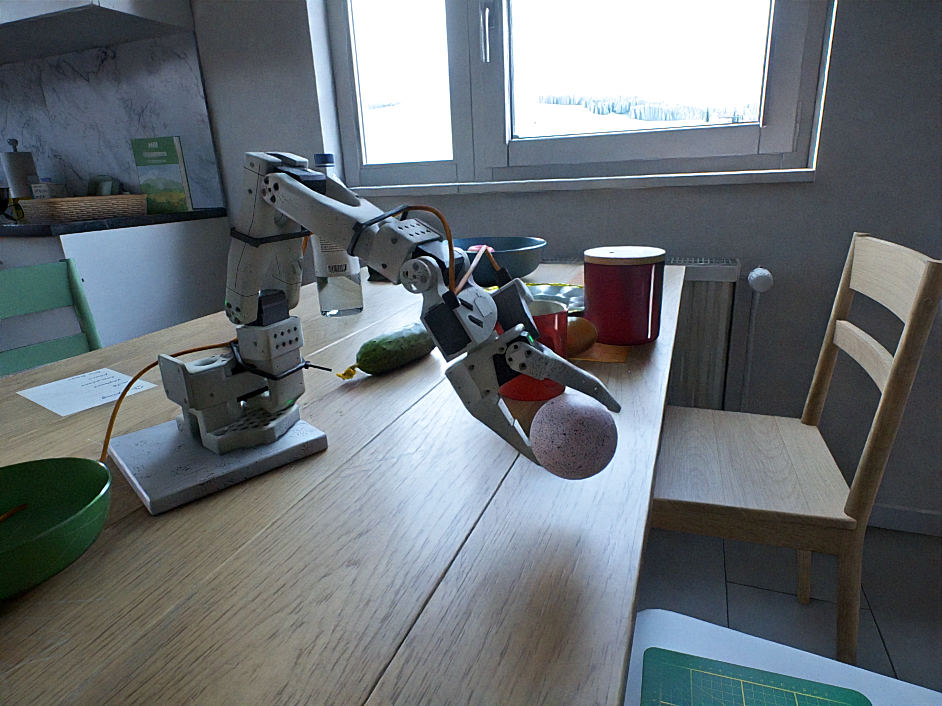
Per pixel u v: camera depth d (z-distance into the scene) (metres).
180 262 1.859
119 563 0.373
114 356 0.839
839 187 1.345
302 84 1.772
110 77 2.021
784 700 0.568
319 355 0.797
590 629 0.301
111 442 0.517
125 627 0.318
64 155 2.219
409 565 0.358
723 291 1.392
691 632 0.659
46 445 0.553
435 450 0.506
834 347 1.098
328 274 0.979
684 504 0.917
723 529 0.933
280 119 1.838
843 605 0.900
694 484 0.963
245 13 1.770
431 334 0.391
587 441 0.354
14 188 2.169
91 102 2.088
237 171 1.961
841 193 1.348
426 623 0.311
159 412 0.621
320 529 0.399
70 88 2.105
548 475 0.455
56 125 2.187
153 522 0.417
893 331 1.394
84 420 0.609
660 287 0.757
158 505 0.423
